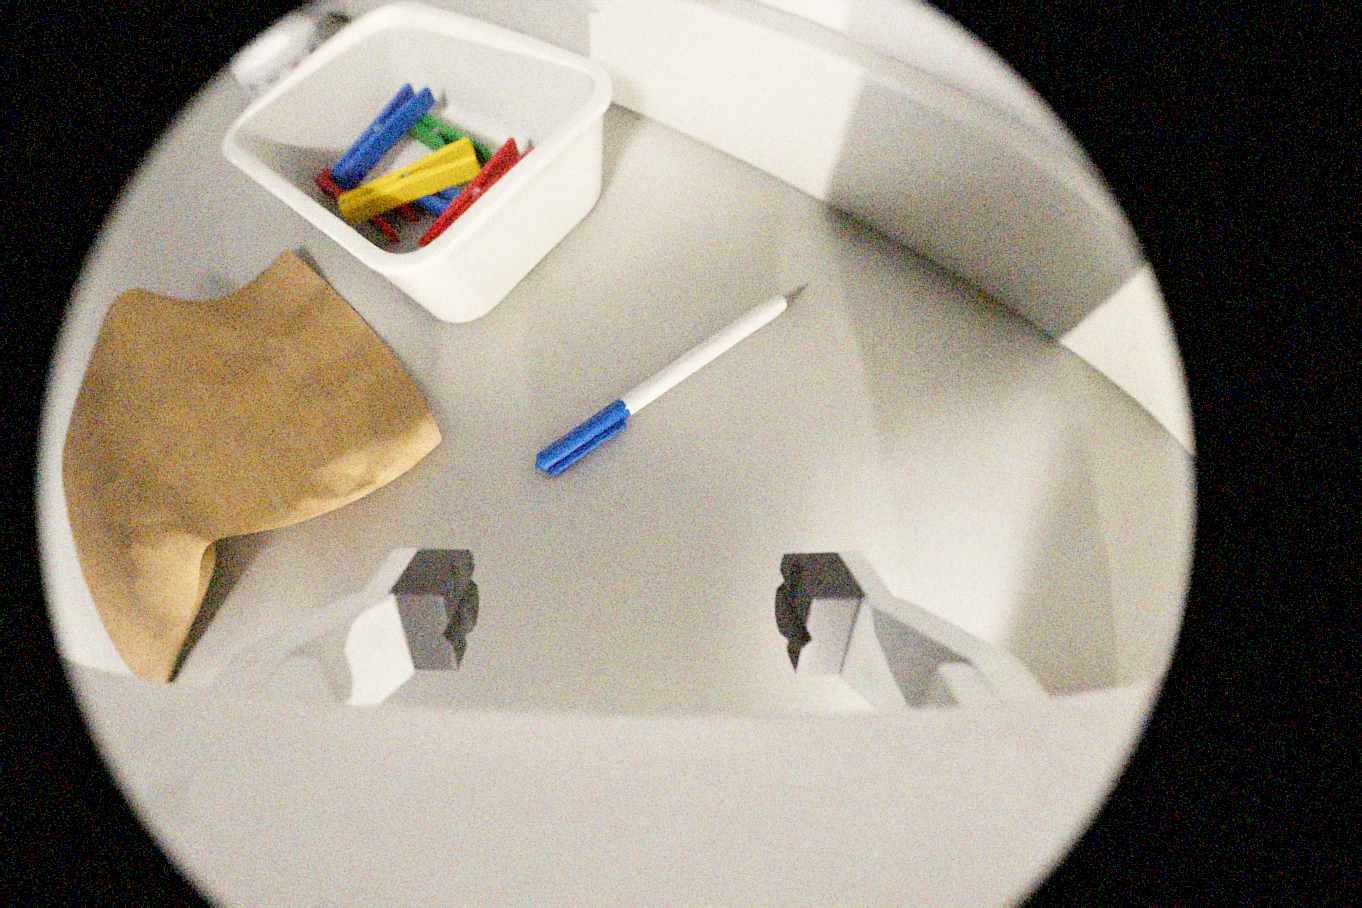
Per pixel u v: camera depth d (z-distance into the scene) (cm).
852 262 22.1
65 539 23.7
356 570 21.1
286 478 18.5
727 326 21.1
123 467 17.4
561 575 20.1
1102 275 16.0
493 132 26.1
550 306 23.3
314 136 25.0
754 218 23.3
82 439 18.6
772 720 5.1
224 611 21.4
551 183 20.1
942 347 20.6
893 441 19.9
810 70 17.7
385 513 21.6
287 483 18.5
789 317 21.8
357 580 21.0
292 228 26.8
